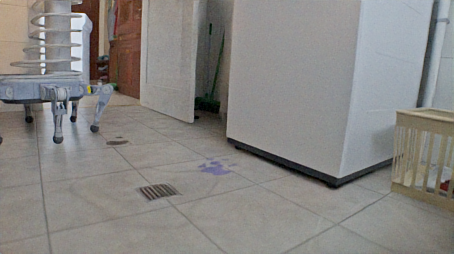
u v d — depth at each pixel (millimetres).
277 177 965
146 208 691
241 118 1201
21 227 548
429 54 1181
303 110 932
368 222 674
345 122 808
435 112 1034
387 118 982
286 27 958
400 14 894
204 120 1950
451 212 732
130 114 2008
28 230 541
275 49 1010
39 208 633
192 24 1660
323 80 858
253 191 839
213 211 703
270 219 679
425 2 1021
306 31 891
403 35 940
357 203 782
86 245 518
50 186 756
